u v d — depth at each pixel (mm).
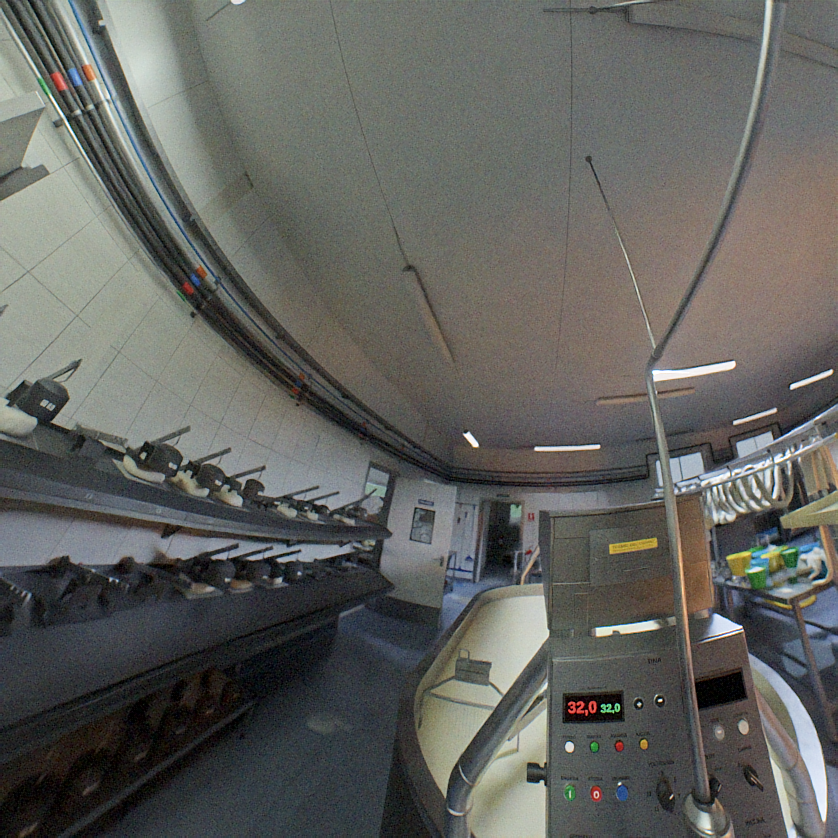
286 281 2116
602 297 2263
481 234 1929
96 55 480
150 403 756
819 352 3175
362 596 1237
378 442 3172
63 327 411
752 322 2487
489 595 1712
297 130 1505
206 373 1204
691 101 1288
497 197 1746
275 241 2015
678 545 347
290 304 2136
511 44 1213
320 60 1251
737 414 4907
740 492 1812
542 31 1166
